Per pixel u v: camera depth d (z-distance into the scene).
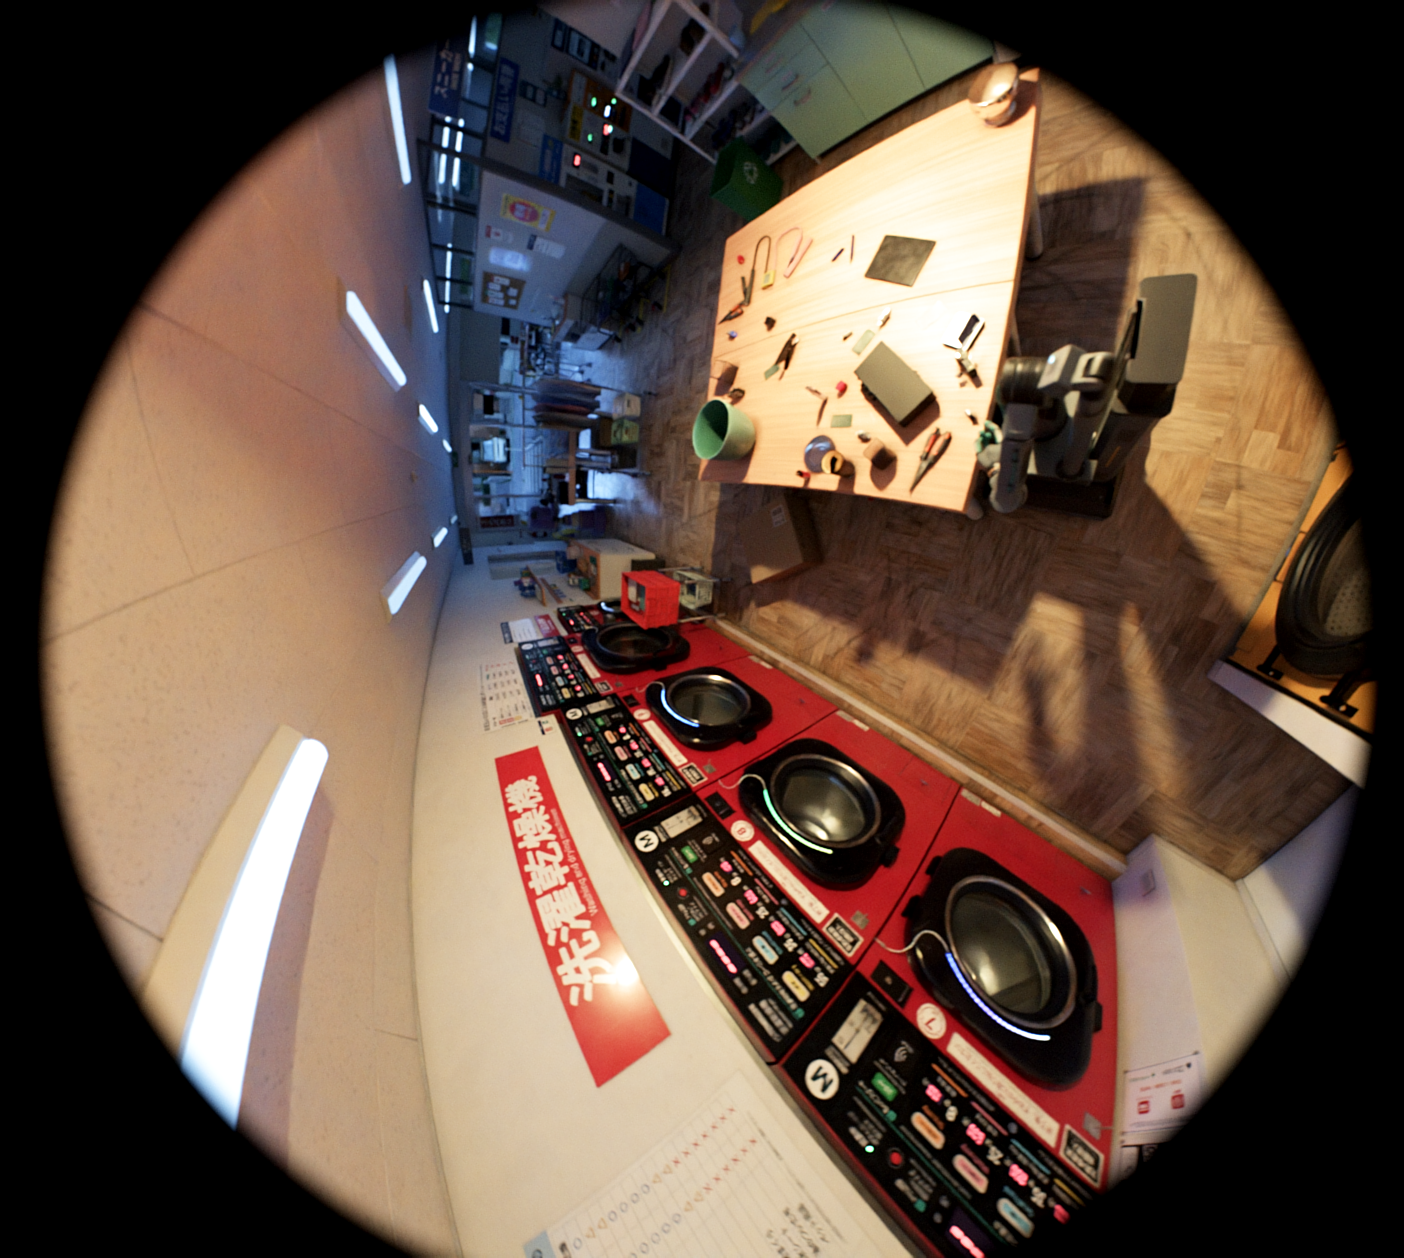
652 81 0.866
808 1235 0.251
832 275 0.929
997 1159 0.299
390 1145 0.230
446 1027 0.515
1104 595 0.967
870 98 0.740
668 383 3.131
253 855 0.277
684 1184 0.335
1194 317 0.451
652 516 3.937
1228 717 0.626
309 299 0.492
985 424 0.706
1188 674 0.739
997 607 1.355
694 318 2.574
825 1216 0.278
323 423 0.696
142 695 0.180
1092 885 0.920
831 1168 0.358
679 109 1.705
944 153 0.482
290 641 0.536
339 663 0.772
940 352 0.765
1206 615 0.669
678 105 1.675
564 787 1.342
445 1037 0.495
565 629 2.995
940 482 0.896
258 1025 0.179
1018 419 0.486
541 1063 0.507
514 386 5.992
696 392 2.808
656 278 2.876
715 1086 0.517
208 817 0.240
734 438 1.355
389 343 1.292
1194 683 0.723
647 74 0.875
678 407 3.082
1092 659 1.040
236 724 0.337
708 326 2.461
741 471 1.606
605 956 0.776
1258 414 0.404
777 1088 0.550
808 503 2.150
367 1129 0.219
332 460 0.779
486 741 1.496
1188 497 0.652
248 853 0.271
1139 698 0.896
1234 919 0.451
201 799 0.237
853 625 2.073
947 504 0.897
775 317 1.190
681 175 2.117
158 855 0.155
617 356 3.959
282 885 0.294
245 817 0.296
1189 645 0.729
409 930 0.688
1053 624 1.158
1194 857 0.695
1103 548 0.938
